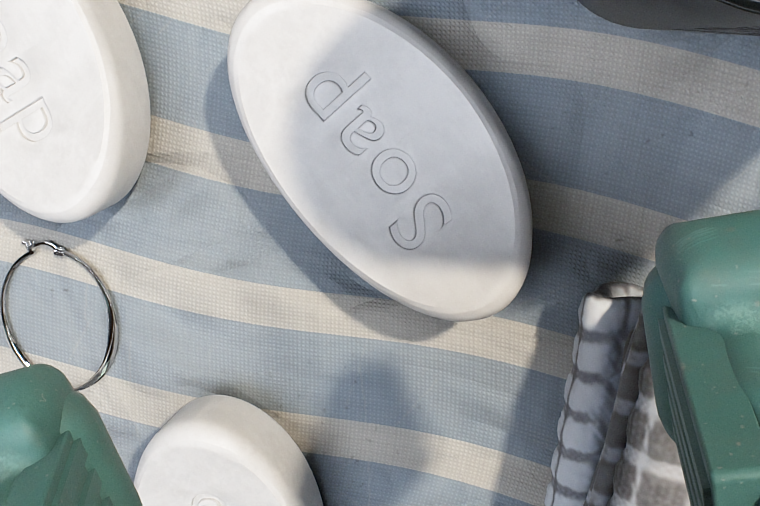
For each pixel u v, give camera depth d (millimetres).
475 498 253
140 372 263
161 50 237
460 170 203
